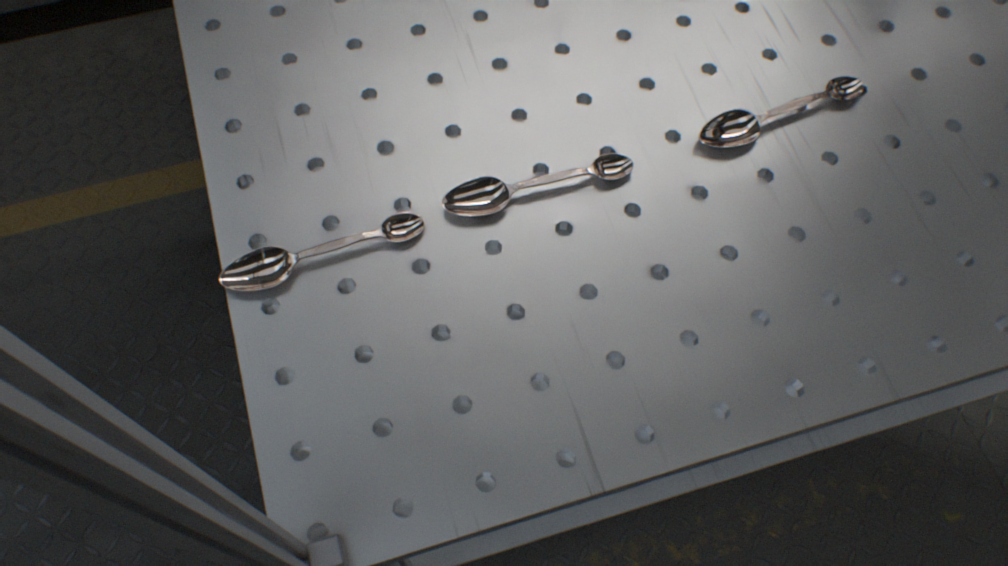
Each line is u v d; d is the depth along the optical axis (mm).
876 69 633
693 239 566
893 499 1340
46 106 1662
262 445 500
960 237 569
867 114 614
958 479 1355
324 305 541
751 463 1127
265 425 505
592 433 506
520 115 620
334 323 535
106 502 230
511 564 1289
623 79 626
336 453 498
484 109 612
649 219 572
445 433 504
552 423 508
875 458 1369
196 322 1461
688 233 568
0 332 166
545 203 577
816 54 638
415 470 494
